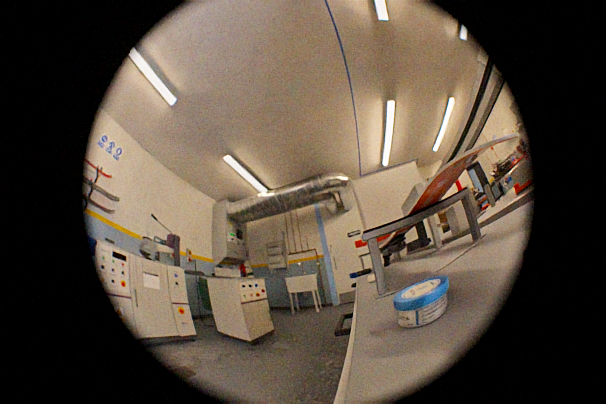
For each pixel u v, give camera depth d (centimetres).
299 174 300.5
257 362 63.6
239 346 90.8
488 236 15.5
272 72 128.4
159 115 112.6
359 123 211.9
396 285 28.3
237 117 169.0
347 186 274.4
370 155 282.4
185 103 121.5
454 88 127.1
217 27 58.3
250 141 209.2
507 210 14.8
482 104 12.6
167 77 77.8
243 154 227.8
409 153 290.9
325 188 264.1
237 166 237.7
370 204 186.7
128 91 50.6
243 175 258.6
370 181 198.8
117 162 79.5
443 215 277.8
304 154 255.3
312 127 209.2
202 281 191.2
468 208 25.0
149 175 151.1
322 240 354.6
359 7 57.3
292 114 184.8
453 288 10.1
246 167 254.9
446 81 121.2
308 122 200.5
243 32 75.3
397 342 6.6
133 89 54.8
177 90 100.5
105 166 56.2
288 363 66.7
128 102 61.6
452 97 146.0
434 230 59.1
